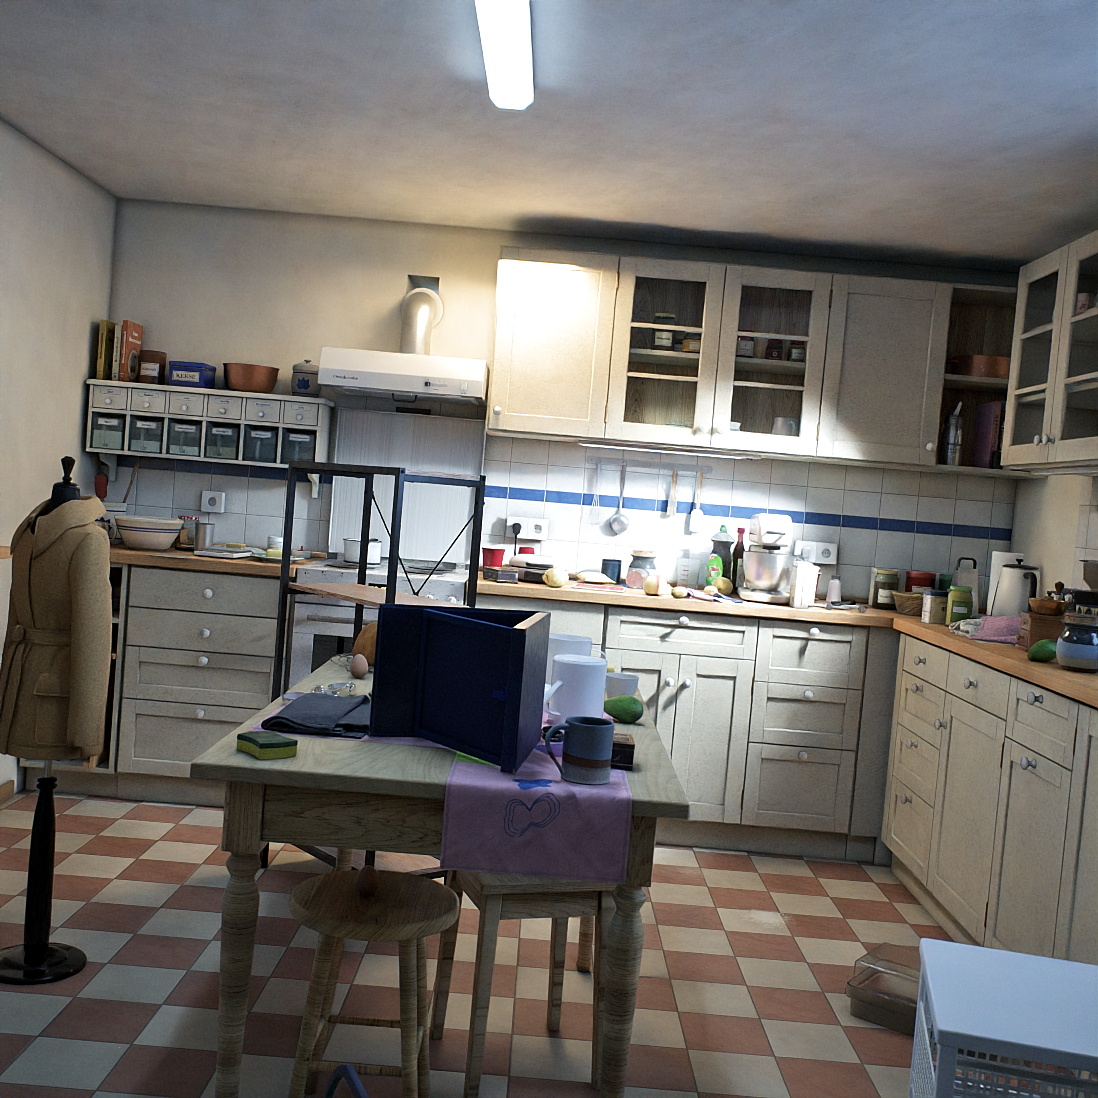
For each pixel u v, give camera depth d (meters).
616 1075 2.015
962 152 3.360
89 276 4.651
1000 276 4.857
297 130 3.688
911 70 2.786
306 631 4.320
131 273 4.877
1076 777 2.801
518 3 2.450
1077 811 2.781
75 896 3.395
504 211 4.527
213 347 4.887
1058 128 3.097
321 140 3.776
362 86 3.225
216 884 3.589
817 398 4.553
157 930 3.198
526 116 3.364
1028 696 3.031
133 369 4.792
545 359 4.559
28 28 2.996
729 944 3.447
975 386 4.738
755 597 4.422
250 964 2.025
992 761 3.336
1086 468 3.633
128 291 4.880
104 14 2.858
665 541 4.902
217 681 4.349
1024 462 3.964
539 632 2.168
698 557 4.904
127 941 3.108
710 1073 2.650
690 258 4.861
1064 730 2.901
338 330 4.882
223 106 3.507
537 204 4.375
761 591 4.473
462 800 1.923
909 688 4.111
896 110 3.063
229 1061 2.019
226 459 4.693
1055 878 2.866
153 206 4.864
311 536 4.910
